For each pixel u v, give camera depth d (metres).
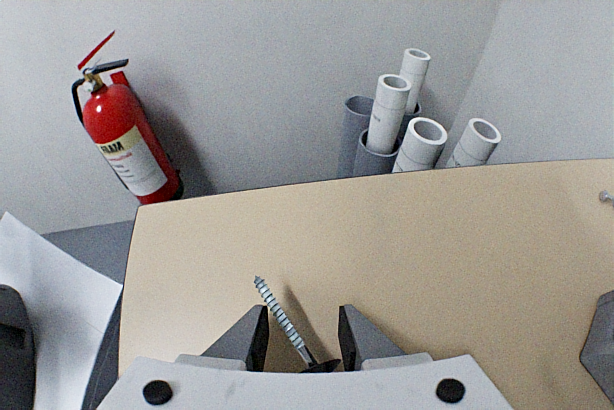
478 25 0.513
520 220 0.152
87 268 0.243
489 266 0.134
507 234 0.146
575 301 0.116
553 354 0.100
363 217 0.153
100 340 0.200
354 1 0.467
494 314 0.118
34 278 0.226
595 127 0.312
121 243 0.929
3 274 0.221
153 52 0.477
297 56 0.570
